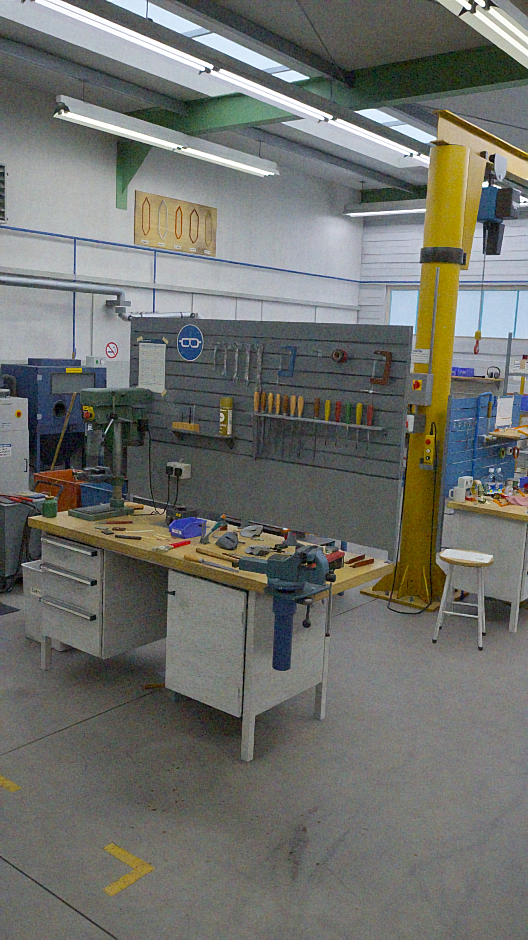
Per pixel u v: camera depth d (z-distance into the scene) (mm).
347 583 3539
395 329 3716
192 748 3758
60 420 8321
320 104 7039
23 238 8450
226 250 10848
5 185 7520
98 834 3084
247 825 3186
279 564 3248
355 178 12136
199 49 5886
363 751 3806
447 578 5198
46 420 8188
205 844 3055
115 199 9306
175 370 4584
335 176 12060
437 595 6122
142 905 2714
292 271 11900
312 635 3944
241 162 9209
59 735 3818
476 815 3330
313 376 4016
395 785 3526
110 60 7360
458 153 5627
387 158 10998
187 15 6234
